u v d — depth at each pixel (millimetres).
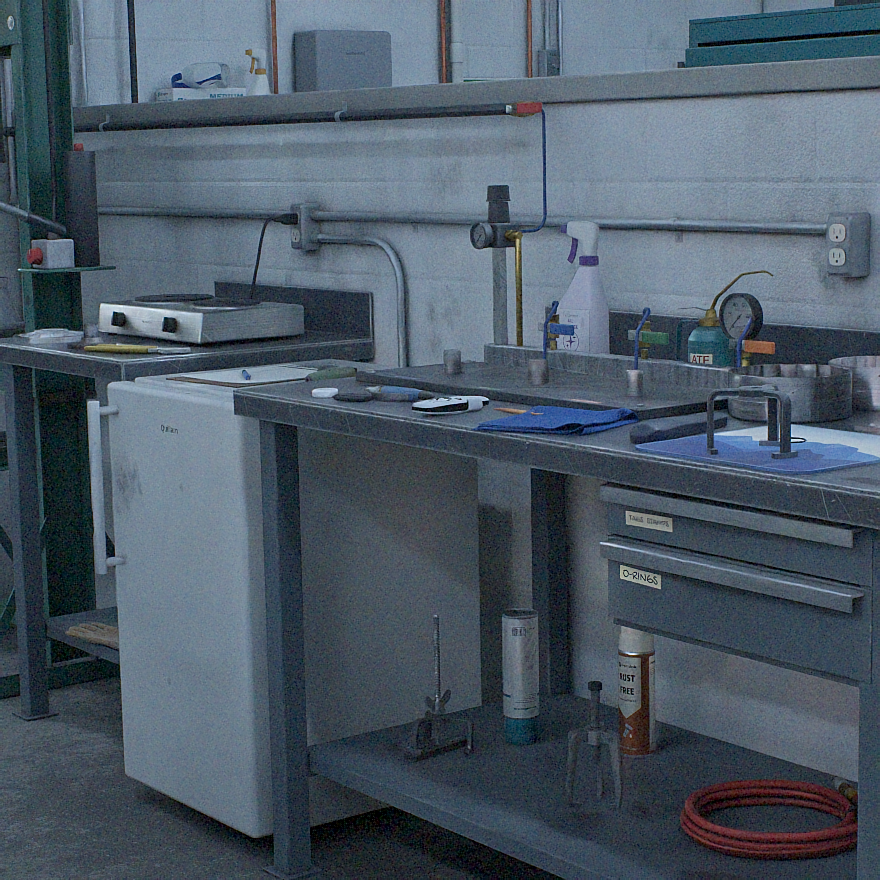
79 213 4668
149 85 5922
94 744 4386
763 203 3397
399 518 3760
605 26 6988
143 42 5896
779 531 2467
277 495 3449
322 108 4401
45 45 4653
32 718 4579
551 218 3811
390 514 3746
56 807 3967
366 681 3752
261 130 4631
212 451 3604
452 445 2969
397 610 3780
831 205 3277
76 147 4672
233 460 3549
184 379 3866
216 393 3697
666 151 3571
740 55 6068
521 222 3882
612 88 3648
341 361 4165
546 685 3887
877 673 2398
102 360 4048
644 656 3463
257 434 3546
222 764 3696
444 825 3237
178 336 4271
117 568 3950
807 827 3118
